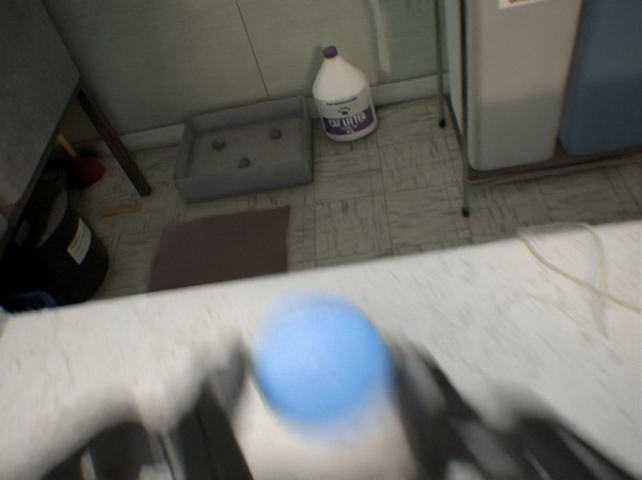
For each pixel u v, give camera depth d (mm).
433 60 1879
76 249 1588
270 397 153
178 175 1845
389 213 1656
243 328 624
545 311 558
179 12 1732
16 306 1452
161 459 128
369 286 625
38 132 1354
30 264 1478
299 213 1738
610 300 547
